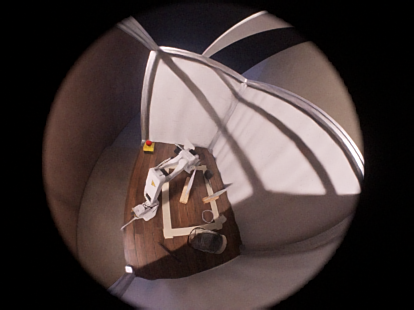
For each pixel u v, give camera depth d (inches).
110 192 32.89
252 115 16.39
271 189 11.78
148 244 9.17
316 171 5.32
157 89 15.04
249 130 17.39
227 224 16.61
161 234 11.39
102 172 36.20
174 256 9.04
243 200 17.20
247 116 17.68
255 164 15.76
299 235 4.85
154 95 15.92
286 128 9.82
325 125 3.52
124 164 48.16
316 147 5.40
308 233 3.72
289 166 9.44
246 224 14.91
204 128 26.43
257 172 14.97
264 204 12.39
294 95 6.44
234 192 19.87
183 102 19.11
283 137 10.47
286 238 6.48
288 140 9.60
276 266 3.56
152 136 24.09
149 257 7.52
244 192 17.29
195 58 10.65
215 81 16.33
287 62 10.90
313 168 5.82
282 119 10.21
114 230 21.91
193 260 9.58
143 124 19.38
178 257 9.34
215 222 16.27
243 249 12.02
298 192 7.36
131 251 6.81
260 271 4.27
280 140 11.01
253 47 21.37
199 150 30.45
